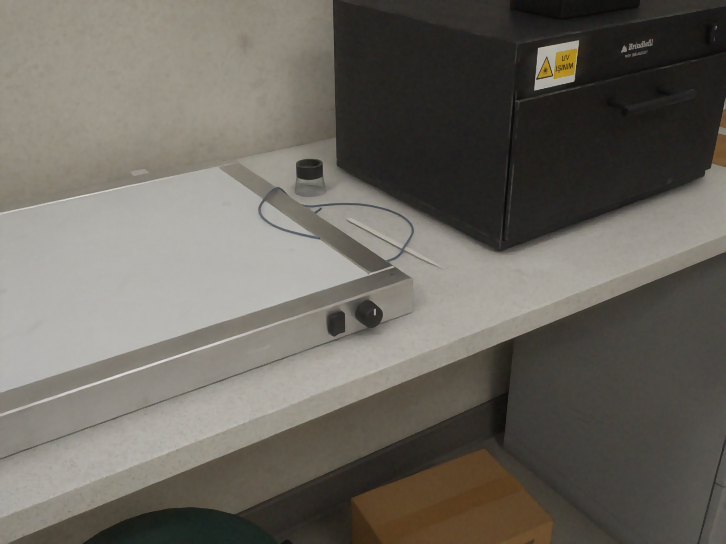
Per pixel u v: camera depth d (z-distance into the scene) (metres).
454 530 1.545
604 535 1.768
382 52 1.115
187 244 0.965
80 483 0.666
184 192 1.111
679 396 1.495
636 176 1.127
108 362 0.744
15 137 1.151
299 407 0.769
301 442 1.719
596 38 0.980
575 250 1.045
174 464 0.711
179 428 0.729
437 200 1.106
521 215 1.012
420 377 1.853
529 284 0.964
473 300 0.931
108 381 0.722
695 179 1.264
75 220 1.029
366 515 1.582
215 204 1.073
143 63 1.211
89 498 0.674
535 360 1.822
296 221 1.022
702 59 1.112
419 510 1.591
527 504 1.606
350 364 0.818
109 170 1.247
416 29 1.042
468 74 0.985
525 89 0.942
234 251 0.948
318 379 0.795
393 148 1.157
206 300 0.846
